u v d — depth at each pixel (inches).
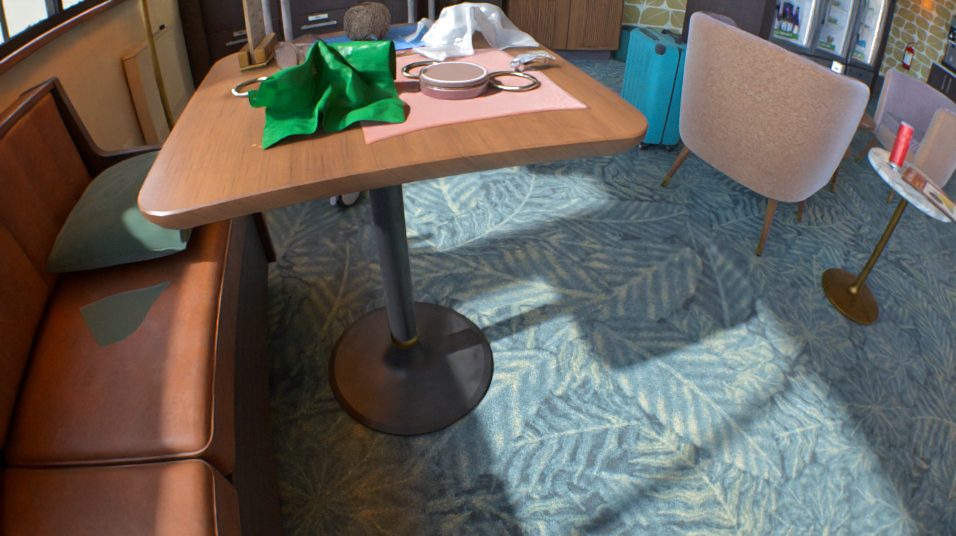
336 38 31.68
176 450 19.36
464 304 51.29
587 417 40.73
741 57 45.95
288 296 51.35
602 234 61.17
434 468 36.79
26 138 23.01
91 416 19.20
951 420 33.72
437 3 114.21
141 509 15.93
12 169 21.05
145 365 22.50
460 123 19.71
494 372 44.59
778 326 48.65
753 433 38.12
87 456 17.68
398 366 42.67
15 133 21.59
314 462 36.39
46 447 16.87
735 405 40.80
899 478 30.40
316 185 16.36
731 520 31.60
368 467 36.50
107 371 21.74
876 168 39.69
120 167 31.46
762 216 66.40
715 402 41.27
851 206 71.64
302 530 31.44
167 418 20.24
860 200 73.96
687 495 34.05
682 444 38.02
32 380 19.88
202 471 18.57
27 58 26.17
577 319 49.88
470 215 63.57
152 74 57.18
